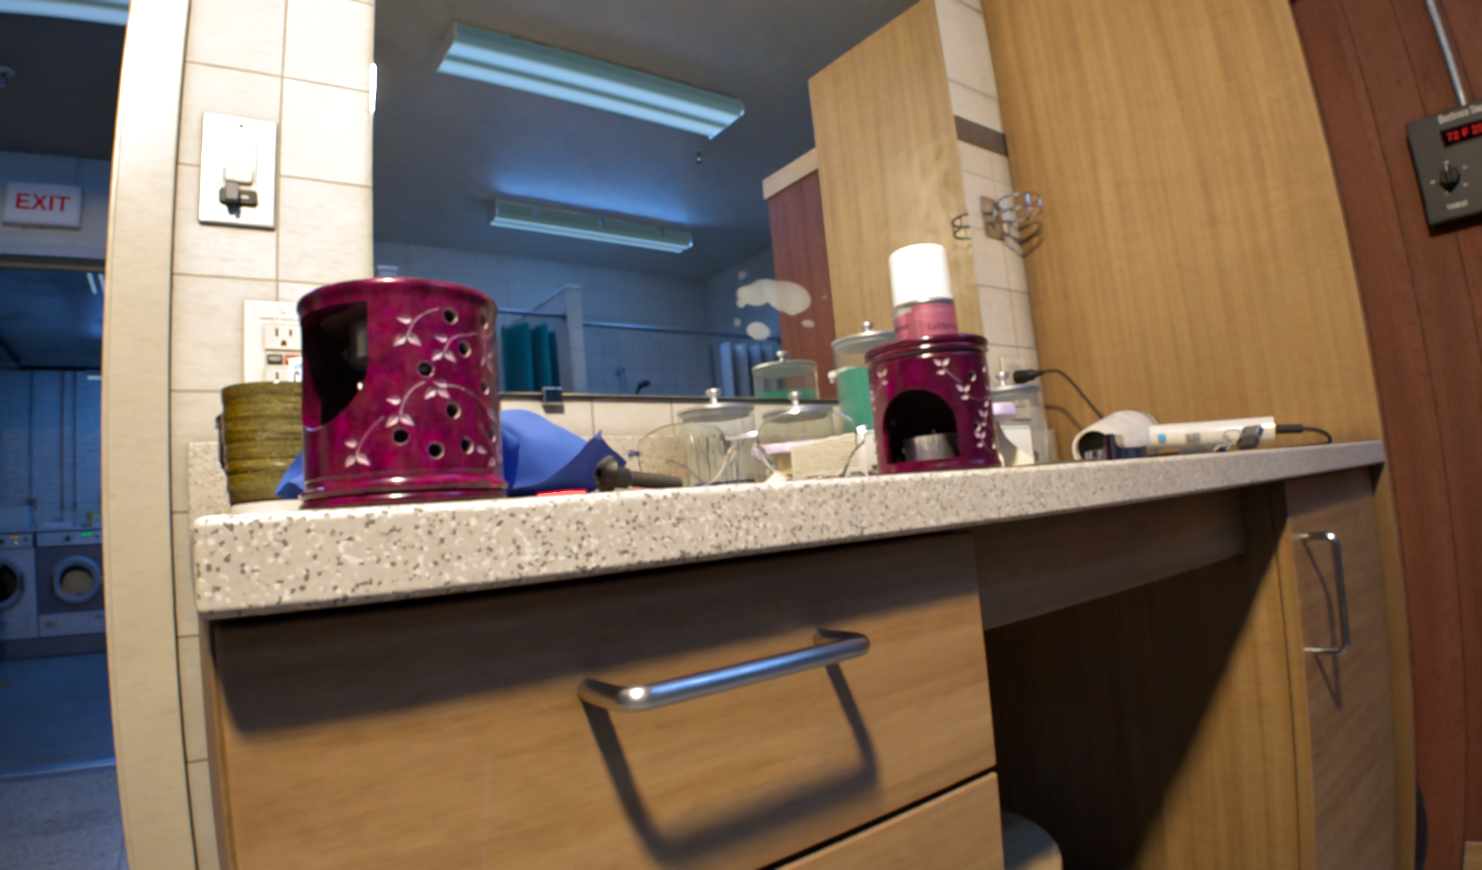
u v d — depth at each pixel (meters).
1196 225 1.242
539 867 0.293
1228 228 1.200
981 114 1.506
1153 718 0.919
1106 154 1.367
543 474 0.424
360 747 0.263
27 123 2.724
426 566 0.265
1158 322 1.300
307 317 0.302
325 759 0.256
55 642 6.549
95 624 6.795
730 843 0.344
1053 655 1.033
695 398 1.012
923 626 0.436
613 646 0.325
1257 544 0.826
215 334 0.701
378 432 0.285
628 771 0.321
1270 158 1.142
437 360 0.297
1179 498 0.747
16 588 6.416
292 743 0.250
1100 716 0.976
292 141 0.763
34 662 6.163
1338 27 1.398
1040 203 1.406
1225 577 0.854
